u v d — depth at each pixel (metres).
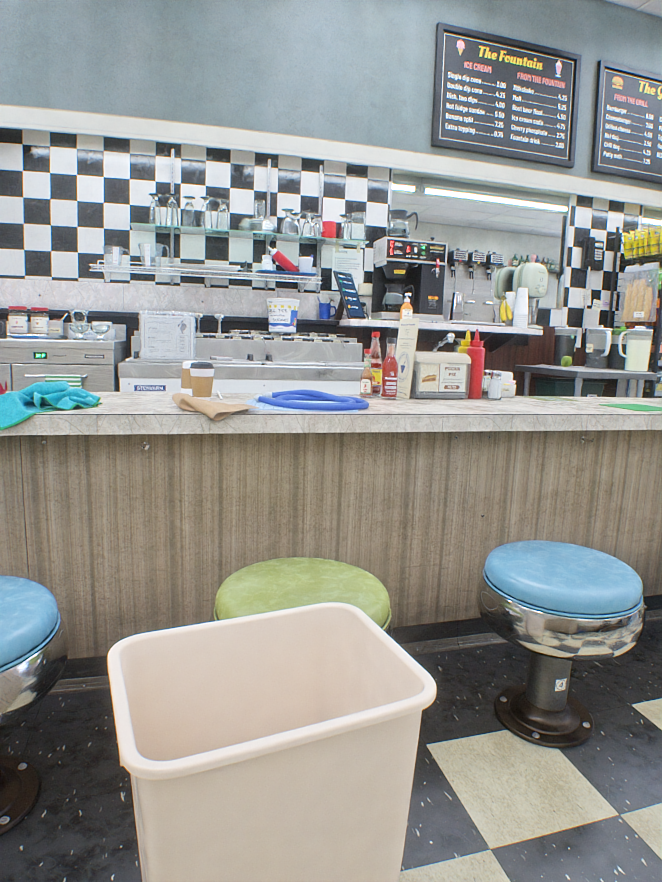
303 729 0.641
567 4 3.395
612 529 1.886
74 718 1.360
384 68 3.167
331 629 0.956
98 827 1.049
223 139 3.005
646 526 1.925
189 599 1.532
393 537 1.667
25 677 0.953
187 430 1.329
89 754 1.242
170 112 2.913
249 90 2.998
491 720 1.420
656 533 1.943
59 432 1.254
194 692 0.867
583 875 0.979
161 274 3.290
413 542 1.688
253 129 3.037
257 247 3.411
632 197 3.740
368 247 3.593
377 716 0.672
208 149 3.244
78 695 1.451
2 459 1.350
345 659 0.954
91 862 0.972
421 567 1.709
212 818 0.619
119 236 3.195
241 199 3.340
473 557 1.753
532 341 4.022
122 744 0.601
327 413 1.416
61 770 1.188
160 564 1.496
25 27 2.666
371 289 3.606
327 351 3.321
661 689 1.560
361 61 3.127
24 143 2.985
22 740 1.270
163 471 1.459
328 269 3.548
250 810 0.639
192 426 1.331
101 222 3.157
